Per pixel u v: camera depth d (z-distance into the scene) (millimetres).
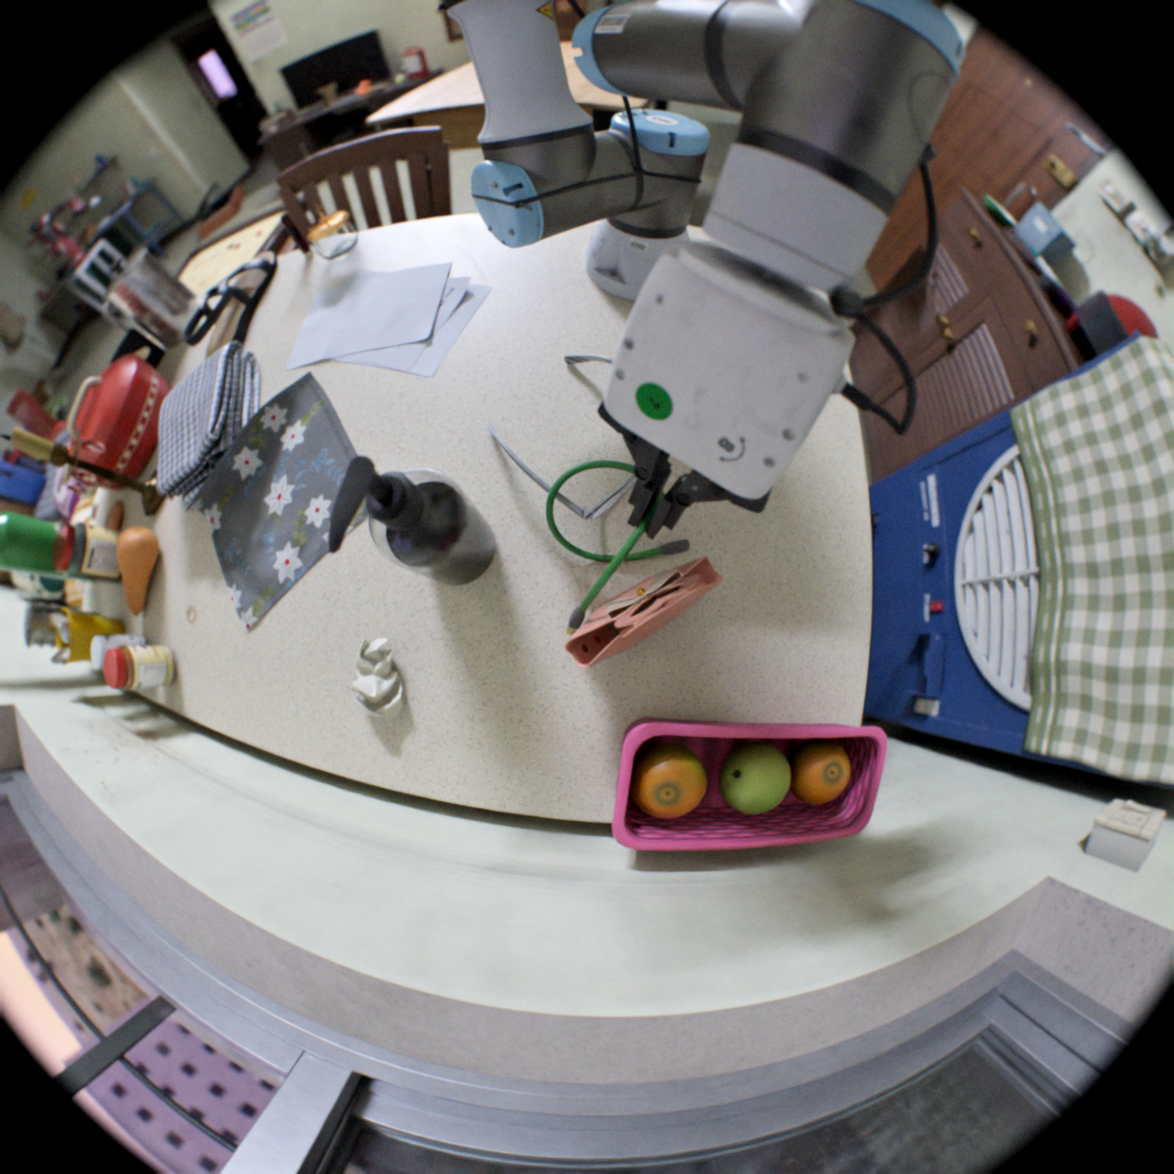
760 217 80
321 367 365
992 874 169
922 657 644
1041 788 288
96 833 127
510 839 315
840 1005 123
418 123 505
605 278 351
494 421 357
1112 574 204
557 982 151
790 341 115
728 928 199
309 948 130
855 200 60
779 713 335
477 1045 124
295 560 345
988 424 445
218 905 128
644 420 187
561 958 171
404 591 344
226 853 176
